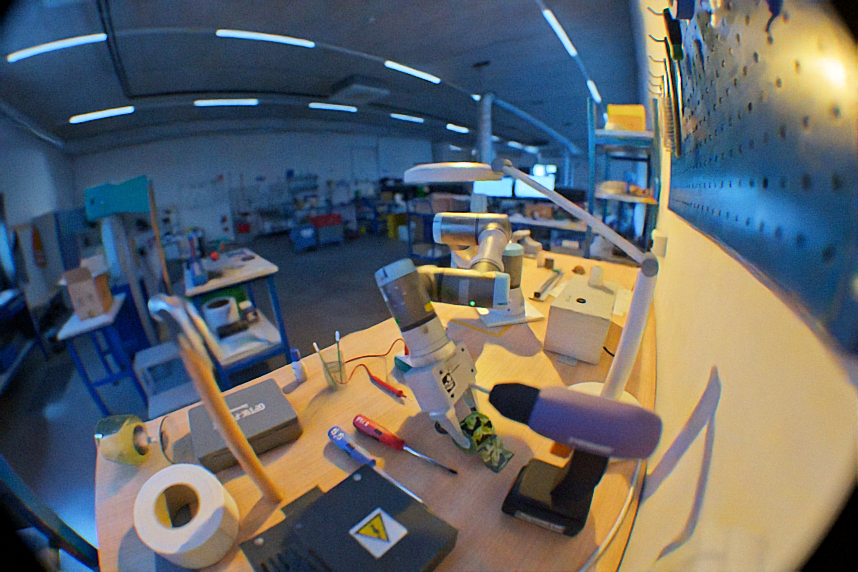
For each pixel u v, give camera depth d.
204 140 5.825
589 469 0.205
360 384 0.563
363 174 10.246
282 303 3.061
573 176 16.902
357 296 3.259
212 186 6.330
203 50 2.351
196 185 5.957
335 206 6.153
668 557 0.059
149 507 0.159
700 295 0.318
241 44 2.564
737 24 0.084
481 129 4.190
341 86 4.746
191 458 0.307
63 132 2.144
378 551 0.185
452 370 0.387
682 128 0.439
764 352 0.106
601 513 0.234
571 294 0.666
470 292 0.440
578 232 2.663
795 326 0.073
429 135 11.381
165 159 5.111
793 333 0.073
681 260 0.504
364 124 8.992
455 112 7.924
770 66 0.063
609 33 2.397
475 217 0.615
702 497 0.104
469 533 0.249
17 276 1.117
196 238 3.753
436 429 0.433
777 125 0.078
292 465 0.347
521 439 0.400
